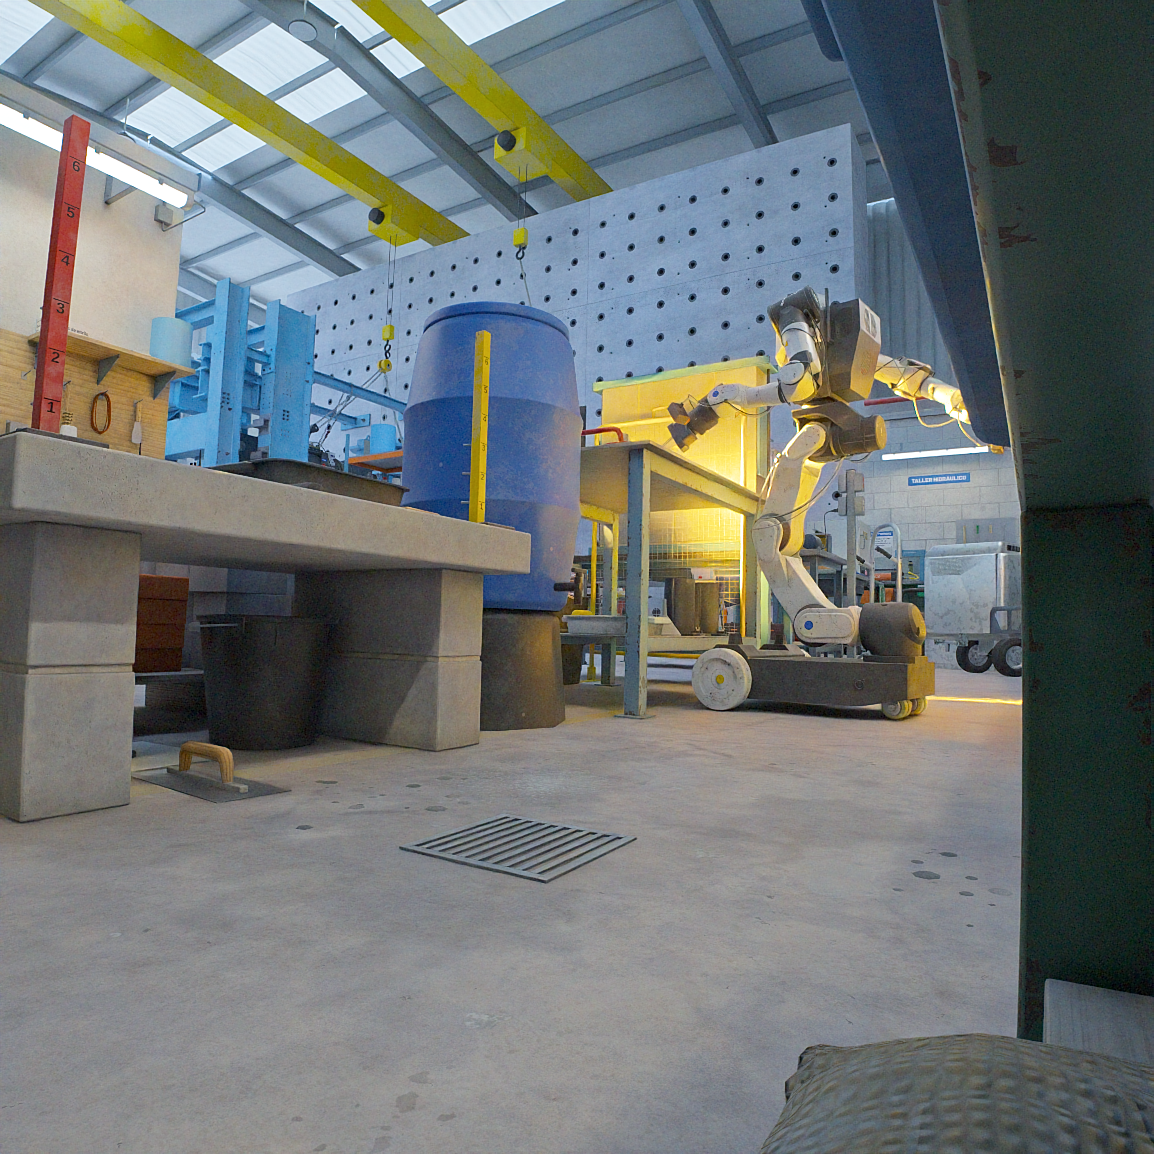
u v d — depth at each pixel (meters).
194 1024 0.467
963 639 4.942
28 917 0.619
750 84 11.343
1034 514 0.323
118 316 3.655
